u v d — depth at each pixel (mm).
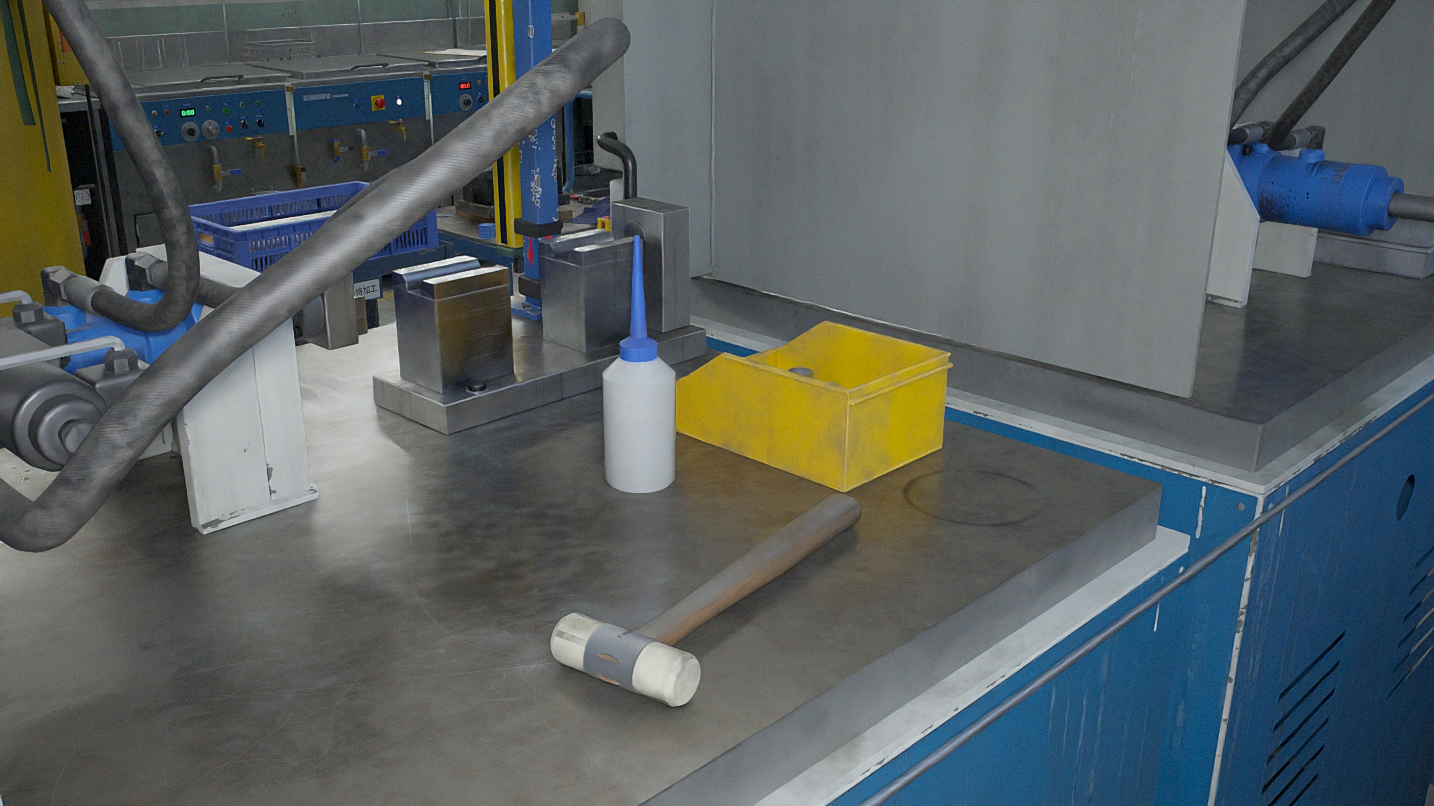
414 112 5623
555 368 1302
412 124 5635
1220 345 1491
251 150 5145
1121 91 1287
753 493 1097
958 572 967
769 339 1667
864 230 1547
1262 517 1242
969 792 947
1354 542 1503
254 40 5891
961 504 1079
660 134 1613
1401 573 1695
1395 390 1503
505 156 1546
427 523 1038
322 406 1283
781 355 1299
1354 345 1494
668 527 1034
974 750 936
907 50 1445
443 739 765
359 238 480
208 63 5768
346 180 5474
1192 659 1340
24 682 819
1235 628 1298
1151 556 1105
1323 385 1364
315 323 1124
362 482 1112
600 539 1013
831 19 1505
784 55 1564
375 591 932
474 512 1057
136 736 766
